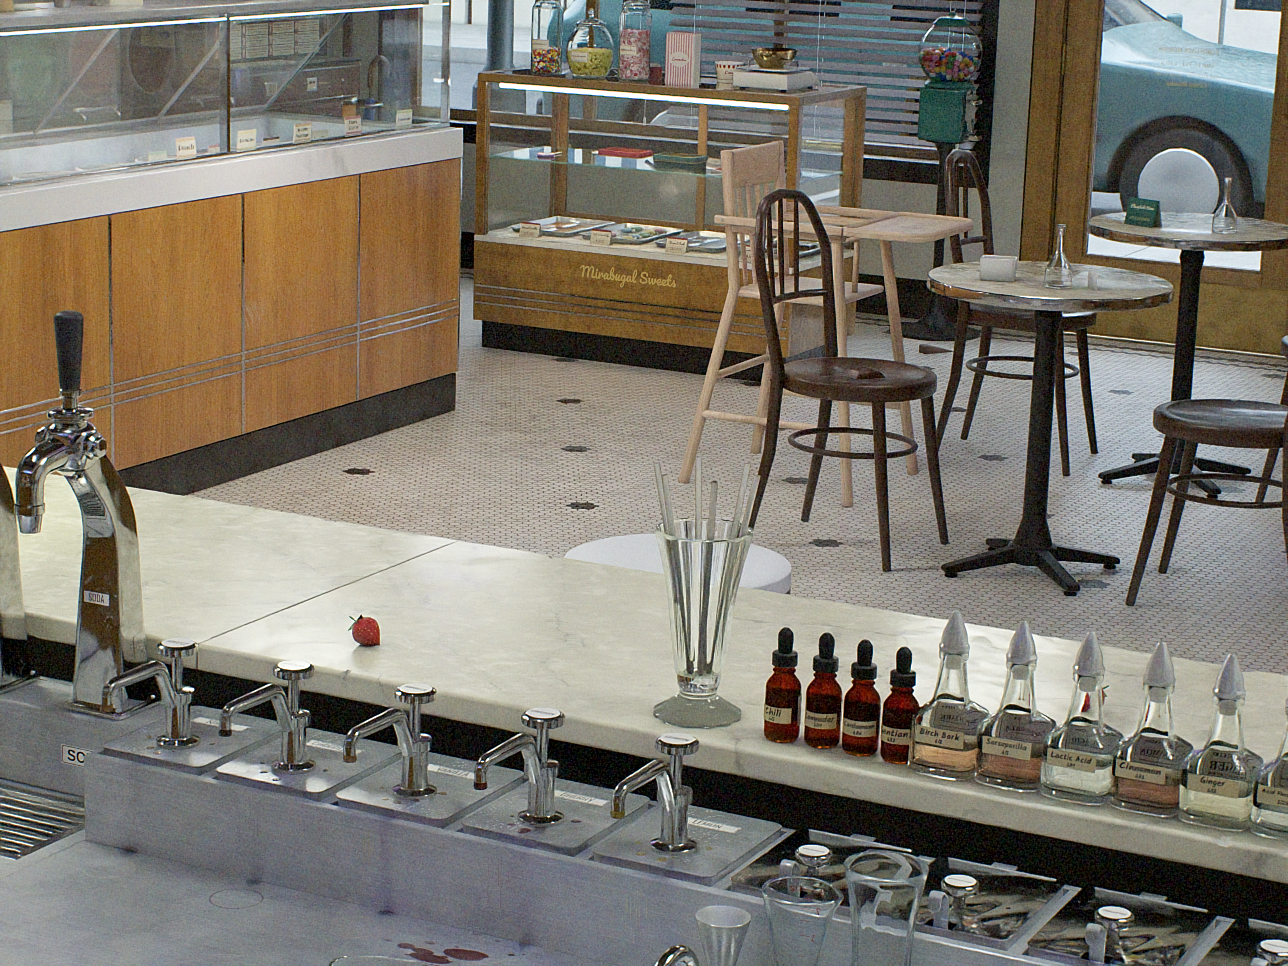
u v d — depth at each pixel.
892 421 8.679
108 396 7.038
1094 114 10.149
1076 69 10.142
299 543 3.154
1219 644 6.319
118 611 2.704
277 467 7.774
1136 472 7.920
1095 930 2.168
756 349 9.195
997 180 10.358
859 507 7.526
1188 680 2.738
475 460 7.942
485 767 2.343
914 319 10.592
